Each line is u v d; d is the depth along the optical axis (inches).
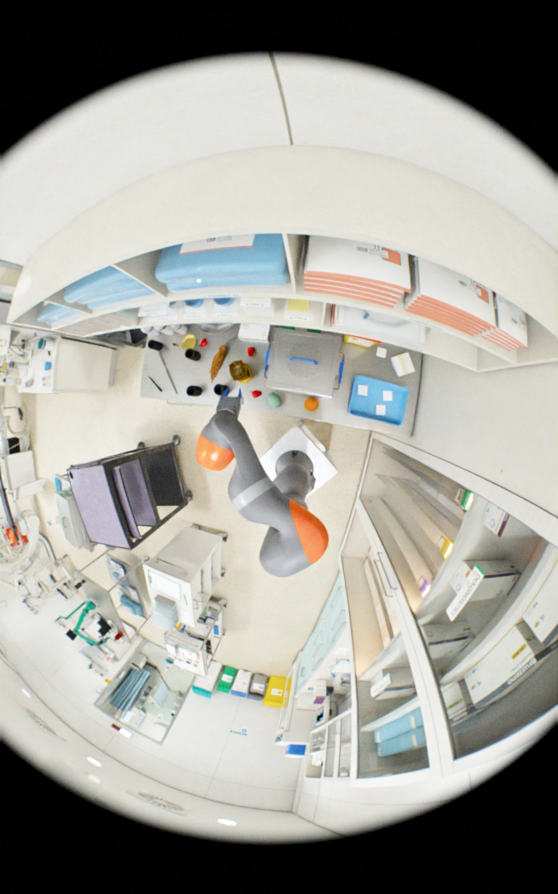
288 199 7.08
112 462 51.71
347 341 38.33
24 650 53.38
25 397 112.01
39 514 133.45
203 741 54.51
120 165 4.96
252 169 6.67
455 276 9.81
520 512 11.81
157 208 8.09
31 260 10.86
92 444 99.97
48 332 47.03
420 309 13.28
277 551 22.20
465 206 4.59
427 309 12.69
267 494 23.48
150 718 111.78
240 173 6.85
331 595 83.58
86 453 102.25
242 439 24.67
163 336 45.95
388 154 4.38
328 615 77.29
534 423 11.35
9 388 119.15
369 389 40.57
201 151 5.90
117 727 41.55
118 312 21.19
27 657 49.83
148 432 91.19
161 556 67.60
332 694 62.32
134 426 92.17
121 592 104.30
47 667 55.69
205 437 24.98
